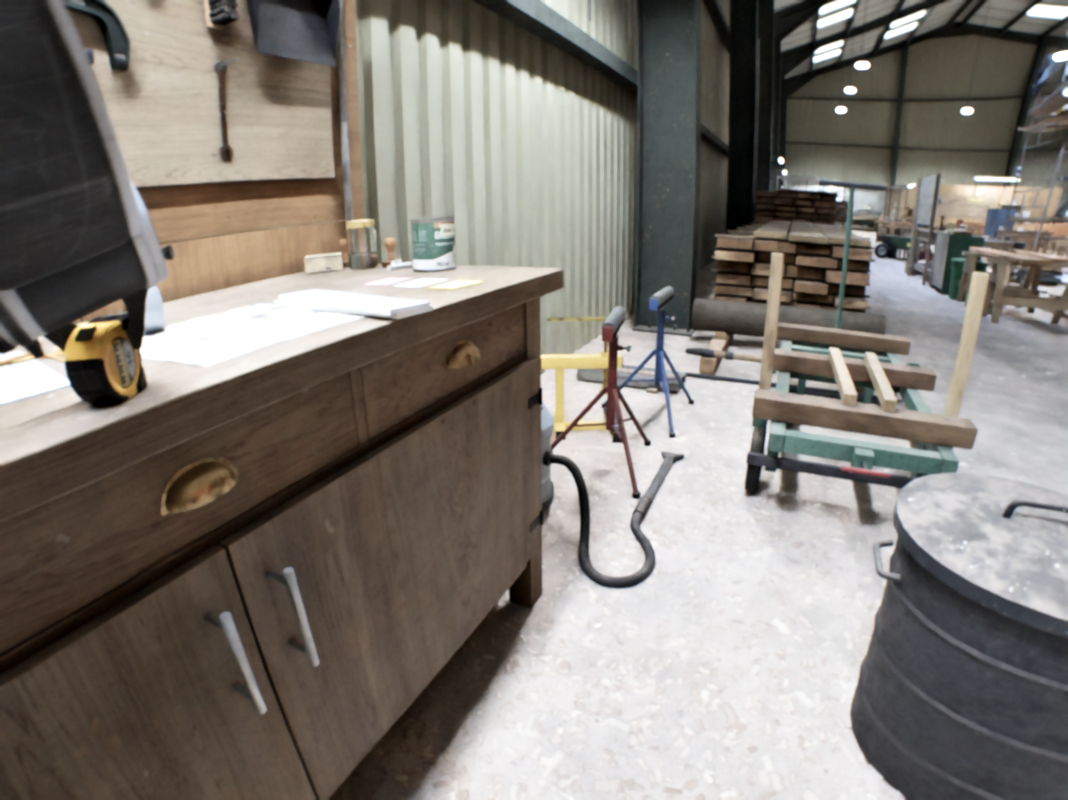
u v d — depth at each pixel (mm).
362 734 812
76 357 413
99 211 175
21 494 349
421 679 960
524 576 1440
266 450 627
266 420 622
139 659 465
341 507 725
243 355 597
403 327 764
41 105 134
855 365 2090
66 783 409
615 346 2081
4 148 136
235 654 530
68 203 162
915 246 8572
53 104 136
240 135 1119
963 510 830
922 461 1462
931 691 786
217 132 1065
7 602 377
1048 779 711
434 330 831
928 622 780
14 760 375
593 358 2477
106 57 830
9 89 127
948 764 785
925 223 7733
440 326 844
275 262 1304
